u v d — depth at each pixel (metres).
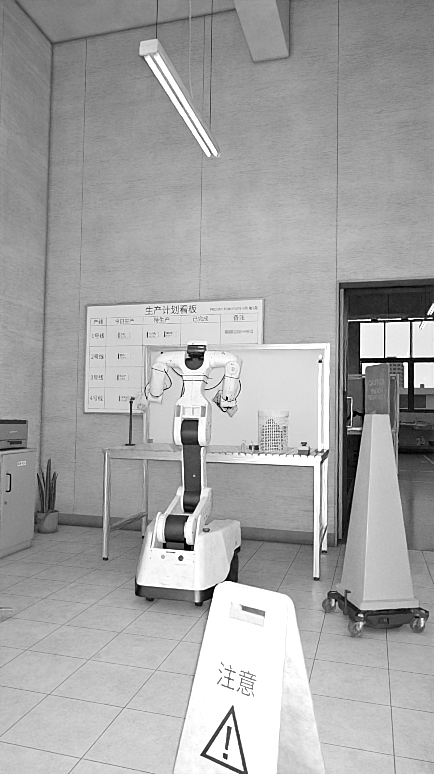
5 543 3.895
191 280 4.793
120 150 5.038
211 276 4.745
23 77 4.851
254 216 4.665
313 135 4.559
